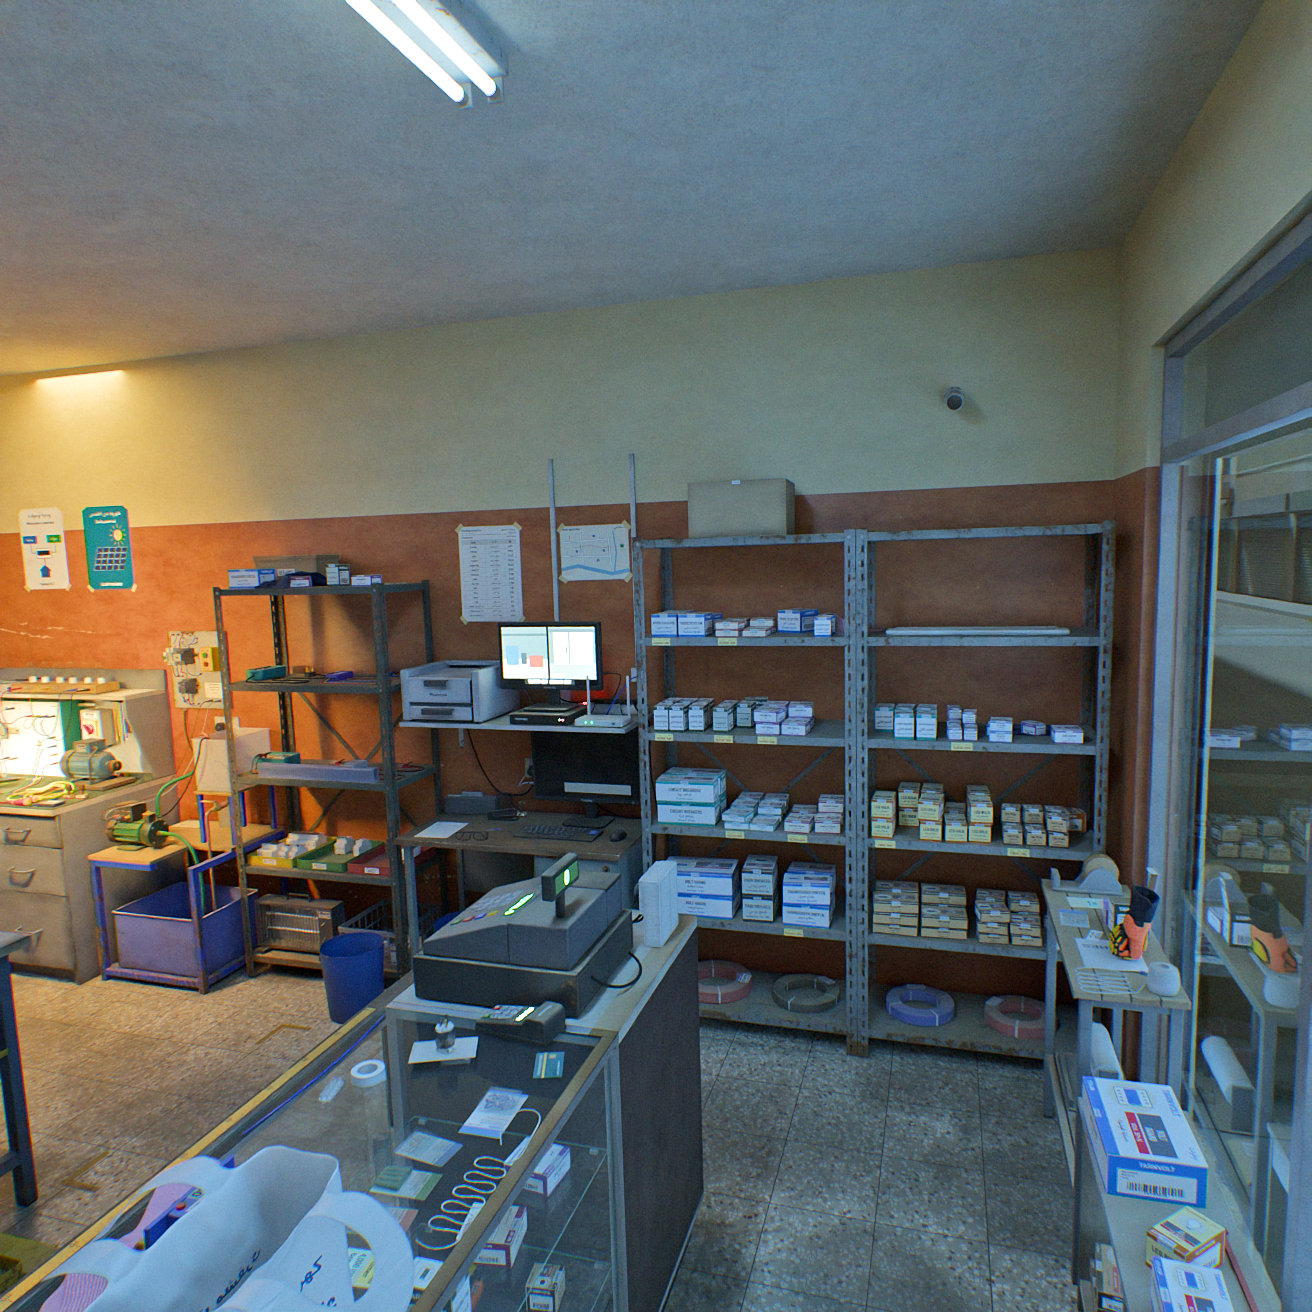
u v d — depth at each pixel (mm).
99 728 4707
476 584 4075
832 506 3578
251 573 4007
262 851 4212
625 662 3915
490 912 2060
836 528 3584
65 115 2060
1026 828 3190
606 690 3957
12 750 4802
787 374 3565
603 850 3548
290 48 1820
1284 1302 1695
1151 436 2741
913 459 3468
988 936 3245
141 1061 3531
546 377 3858
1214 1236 1663
